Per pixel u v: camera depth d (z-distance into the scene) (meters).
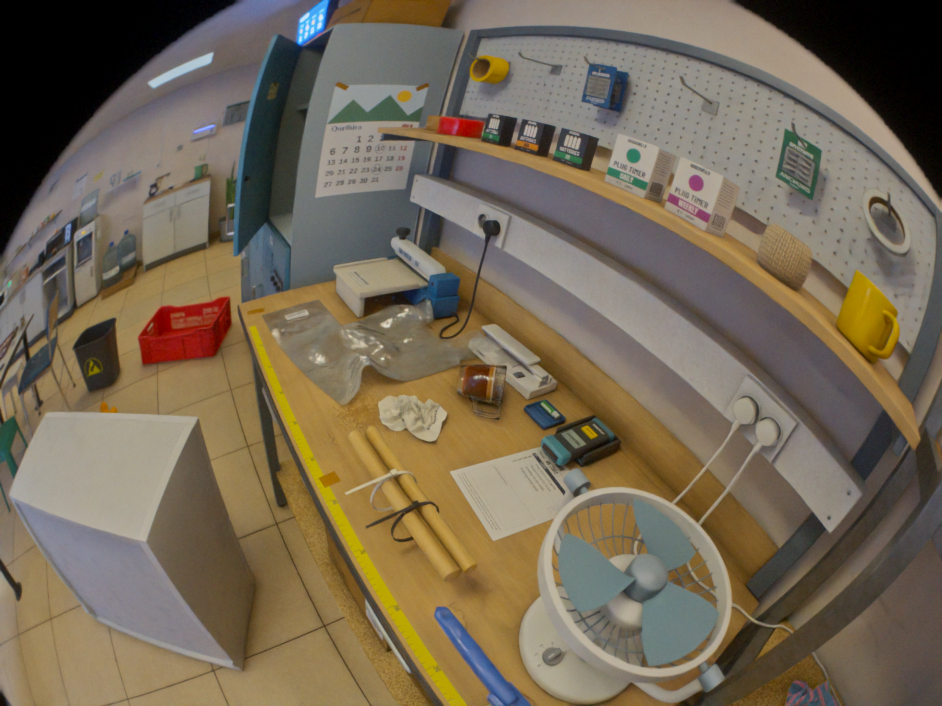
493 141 0.675
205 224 3.072
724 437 0.754
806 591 0.610
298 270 1.178
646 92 0.505
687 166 0.424
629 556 0.507
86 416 0.769
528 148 0.637
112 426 0.777
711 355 0.611
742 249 0.476
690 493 0.821
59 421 0.724
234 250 1.009
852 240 0.355
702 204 0.436
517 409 0.923
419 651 0.553
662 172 0.485
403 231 1.117
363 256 1.287
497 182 0.977
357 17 0.540
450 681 0.534
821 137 0.275
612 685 0.542
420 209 1.285
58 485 0.612
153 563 0.688
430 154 1.135
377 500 0.703
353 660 1.322
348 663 1.310
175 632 1.016
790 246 0.363
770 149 0.391
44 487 0.585
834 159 0.285
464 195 0.929
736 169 0.473
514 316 1.073
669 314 0.648
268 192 1.174
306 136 0.836
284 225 1.214
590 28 0.448
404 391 0.892
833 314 0.452
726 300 0.649
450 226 1.197
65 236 1.571
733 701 0.508
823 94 0.178
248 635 1.273
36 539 0.657
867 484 0.504
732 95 0.369
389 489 0.609
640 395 0.893
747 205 0.497
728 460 0.760
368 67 0.728
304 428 0.773
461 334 1.081
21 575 0.877
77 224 1.748
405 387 0.901
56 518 0.573
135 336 2.206
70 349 1.996
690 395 0.790
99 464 0.697
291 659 1.265
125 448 0.750
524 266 1.028
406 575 0.627
